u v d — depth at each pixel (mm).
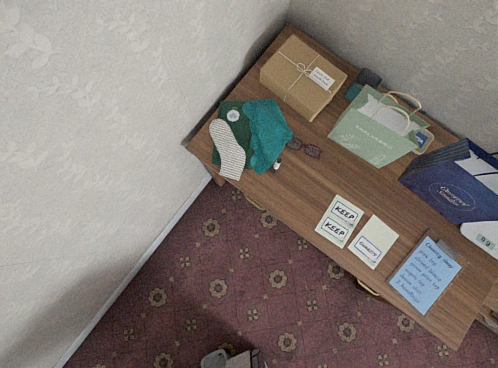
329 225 979
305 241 1700
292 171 1008
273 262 1675
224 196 1729
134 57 549
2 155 442
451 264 969
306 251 1691
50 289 874
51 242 713
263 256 1679
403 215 994
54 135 503
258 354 1496
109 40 474
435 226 992
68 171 596
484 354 1630
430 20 787
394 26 867
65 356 1485
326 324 1629
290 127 1033
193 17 625
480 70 815
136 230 1213
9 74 376
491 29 715
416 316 942
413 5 782
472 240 970
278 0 953
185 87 794
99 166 681
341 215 986
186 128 982
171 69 681
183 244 1676
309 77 975
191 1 586
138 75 593
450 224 994
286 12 1087
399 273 959
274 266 1672
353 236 978
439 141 1042
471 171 871
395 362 1608
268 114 1006
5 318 762
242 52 975
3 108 397
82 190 684
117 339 1584
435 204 964
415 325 1642
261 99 1044
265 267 1669
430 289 953
